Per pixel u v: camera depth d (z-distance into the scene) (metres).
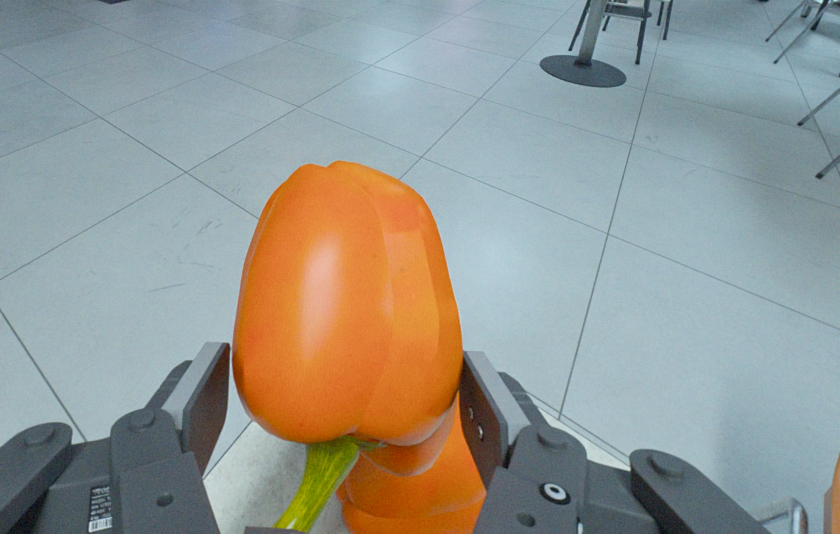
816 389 1.007
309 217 0.131
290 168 1.735
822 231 1.453
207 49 2.878
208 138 1.925
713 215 1.516
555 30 3.281
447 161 1.786
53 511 0.082
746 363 1.059
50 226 1.446
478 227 1.455
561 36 3.162
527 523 0.066
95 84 2.399
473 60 2.745
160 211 1.513
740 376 1.032
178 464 0.075
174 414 0.100
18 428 0.925
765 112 2.177
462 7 3.817
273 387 0.107
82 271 1.286
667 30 3.086
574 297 1.219
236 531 0.242
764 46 3.018
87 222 1.463
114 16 3.509
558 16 3.602
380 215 0.136
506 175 1.706
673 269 1.308
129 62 2.676
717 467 0.873
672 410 0.965
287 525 0.114
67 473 0.086
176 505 0.067
